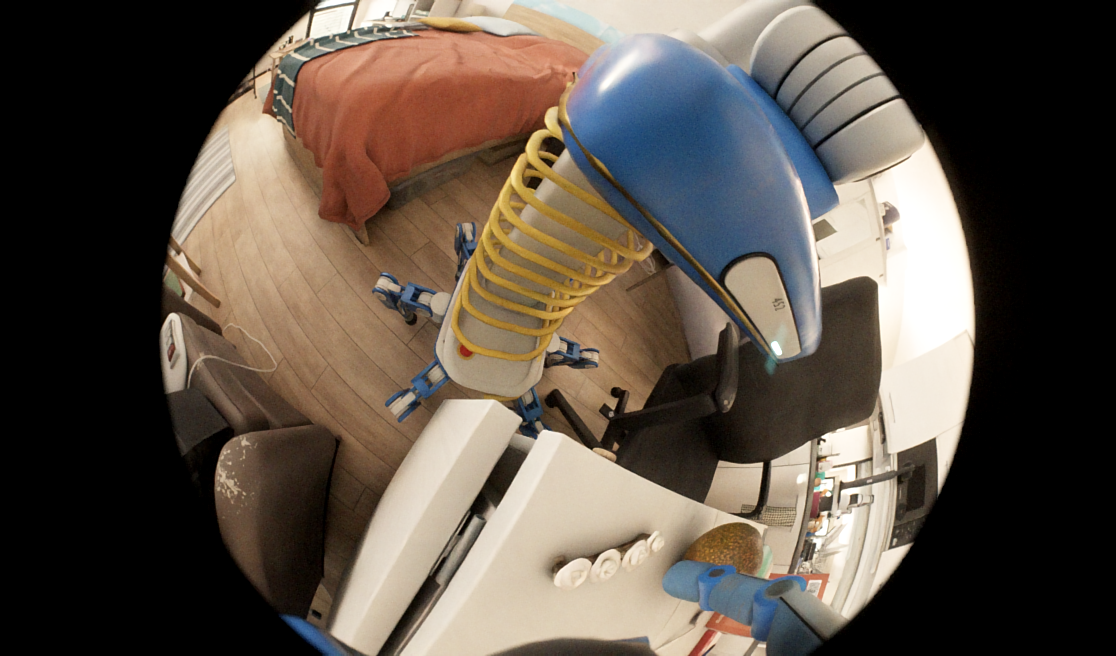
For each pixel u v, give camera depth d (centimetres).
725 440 58.8
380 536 11.3
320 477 24.8
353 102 18.7
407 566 6.2
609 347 117.9
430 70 29.9
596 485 11.2
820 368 35.1
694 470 55.5
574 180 26.6
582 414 97.4
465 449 11.2
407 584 5.4
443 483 9.8
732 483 99.2
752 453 52.0
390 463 51.6
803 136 6.1
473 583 5.9
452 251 85.5
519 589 6.6
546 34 83.1
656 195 5.8
